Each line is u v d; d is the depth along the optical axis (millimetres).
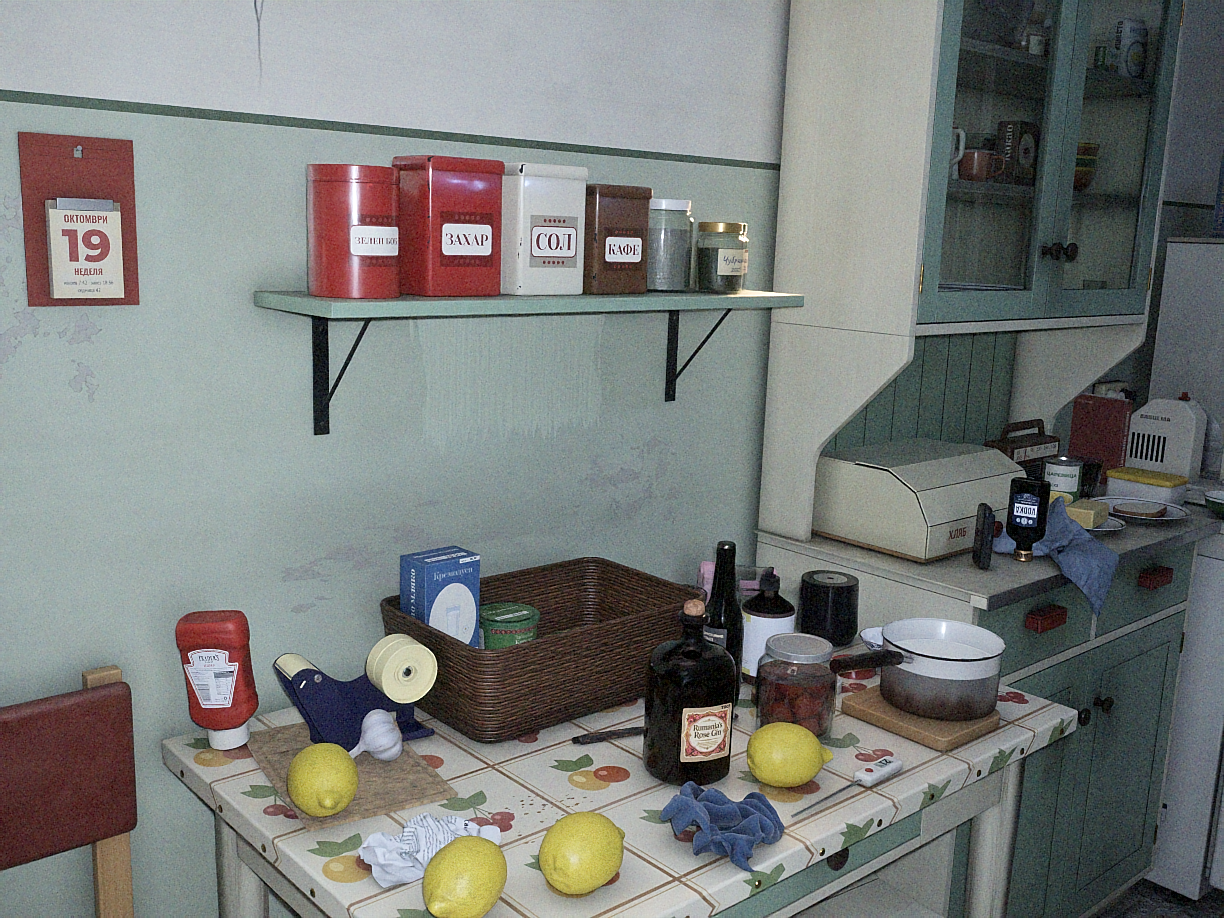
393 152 1556
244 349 1467
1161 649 2366
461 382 1690
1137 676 2310
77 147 1291
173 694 1483
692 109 1897
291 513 1548
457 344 1674
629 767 1438
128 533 1410
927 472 2032
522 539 1816
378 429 1613
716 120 1936
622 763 1448
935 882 1953
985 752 1517
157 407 1407
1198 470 2701
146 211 1360
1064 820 2202
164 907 1525
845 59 1916
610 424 1896
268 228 1460
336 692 1407
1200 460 2699
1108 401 2712
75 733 1349
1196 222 3191
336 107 1492
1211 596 2426
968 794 1603
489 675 1447
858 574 2006
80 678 1402
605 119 1782
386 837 1232
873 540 2036
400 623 1565
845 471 2066
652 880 1190
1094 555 2046
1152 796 2468
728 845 1216
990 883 1697
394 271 1419
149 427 1405
